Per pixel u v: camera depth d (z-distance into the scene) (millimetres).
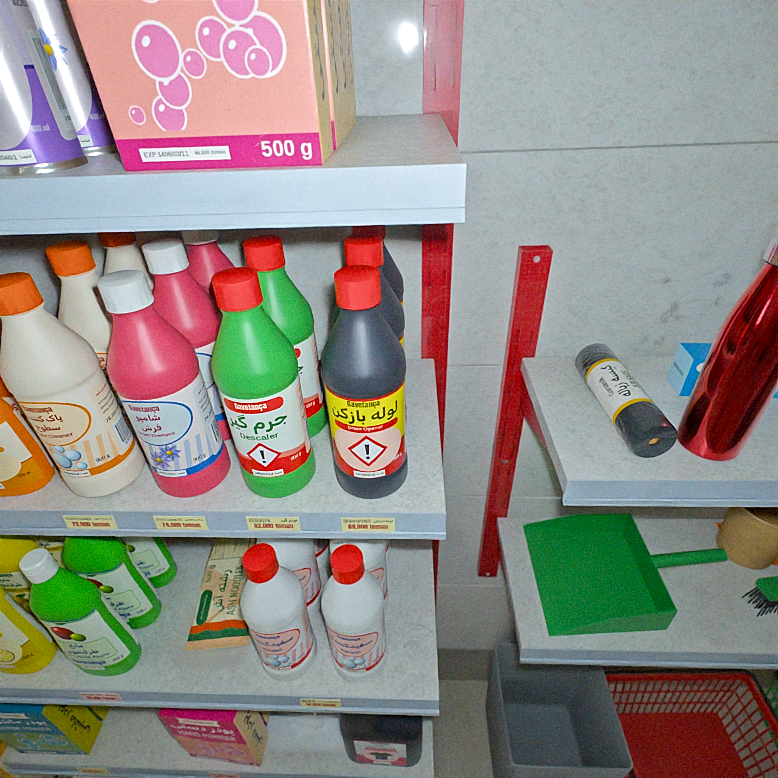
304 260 717
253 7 278
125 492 559
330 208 329
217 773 912
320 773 900
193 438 506
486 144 614
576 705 1376
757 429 607
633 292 726
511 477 935
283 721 972
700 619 811
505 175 635
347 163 330
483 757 1356
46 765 929
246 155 326
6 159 334
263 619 606
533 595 858
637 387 601
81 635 650
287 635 637
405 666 720
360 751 859
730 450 542
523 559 919
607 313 748
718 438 536
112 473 541
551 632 801
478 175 637
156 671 727
